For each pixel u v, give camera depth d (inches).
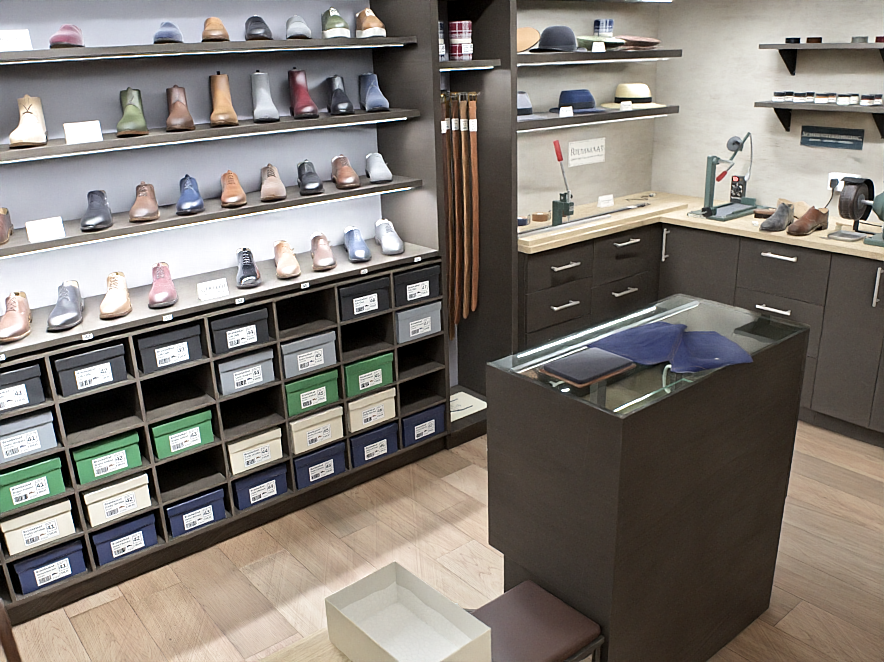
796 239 136.67
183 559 113.21
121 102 103.21
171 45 96.73
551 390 72.70
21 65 97.24
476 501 125.62
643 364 76.48
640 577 75.29
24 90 98.19
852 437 140.14
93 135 94.83
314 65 123.11
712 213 152.77
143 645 96.23
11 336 91.85
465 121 136.32
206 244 119.13
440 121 121.68
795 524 115.68
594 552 73.28
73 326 96.76
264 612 101.74
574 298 148.76
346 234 127.29
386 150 132.50
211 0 110.40
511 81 128.84
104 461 101.55
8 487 94.13
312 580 107.84
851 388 135.81
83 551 105.46
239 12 113.41
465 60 128.17
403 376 131.01
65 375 95.38
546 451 75.27
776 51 154.44
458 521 120.41
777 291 142.76
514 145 132.73
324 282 117.58
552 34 143.45
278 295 112.03
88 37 101.43
